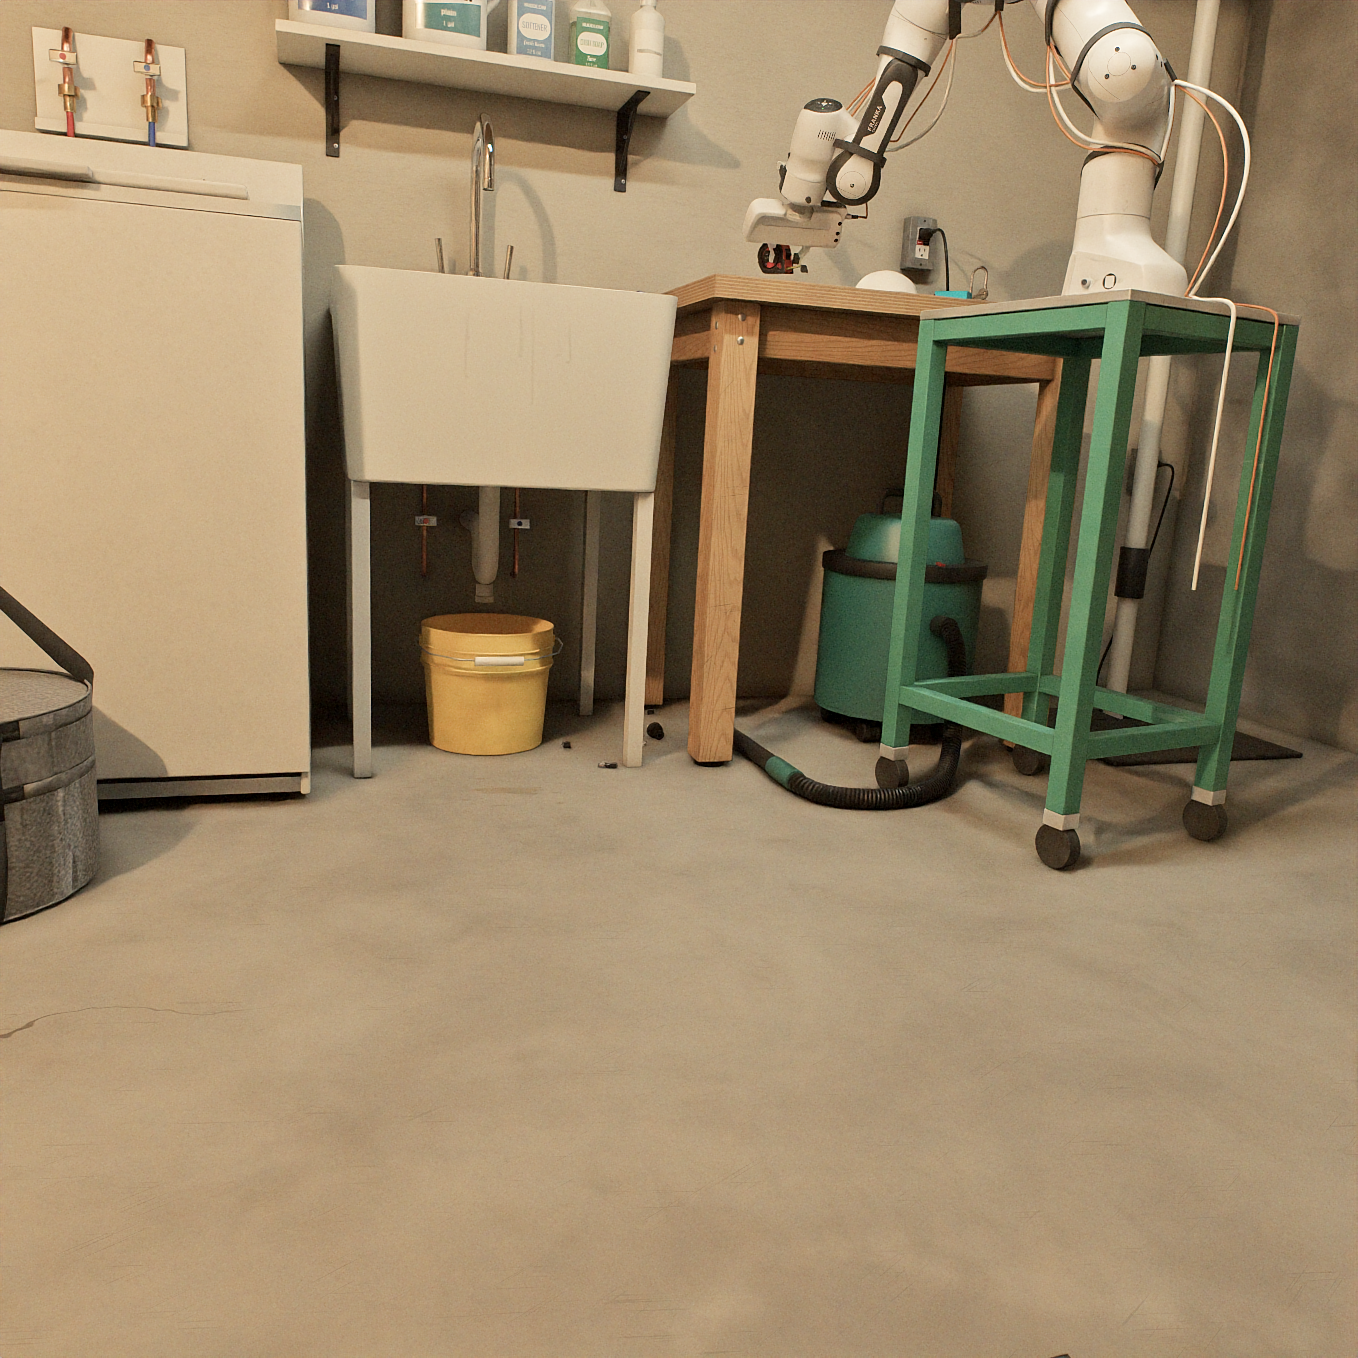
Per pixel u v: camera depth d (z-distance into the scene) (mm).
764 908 1533
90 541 1656
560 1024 1203
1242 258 2857
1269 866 1800
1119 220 1745
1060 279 2833
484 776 2052
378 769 2060
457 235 2388
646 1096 1080
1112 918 1561
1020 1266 879
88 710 1472
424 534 2435
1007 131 2707
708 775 2131
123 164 2043
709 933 1446
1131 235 1741
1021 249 2783
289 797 1874
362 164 2305
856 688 2386
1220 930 1540
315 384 2367
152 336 1623
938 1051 1189
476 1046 1152
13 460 1604
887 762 2072
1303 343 2684
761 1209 929
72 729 1424
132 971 1268
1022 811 2014
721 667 2141
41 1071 1068
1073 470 2120
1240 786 2247
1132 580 2709
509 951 1366
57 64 2110
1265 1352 806
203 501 1690
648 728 2367
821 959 1389
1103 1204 958
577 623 2647
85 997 1207
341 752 2154
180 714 1744
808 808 1968
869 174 2066
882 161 2055
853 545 2422
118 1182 920
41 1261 831
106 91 2142
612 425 1983
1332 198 2602
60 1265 828
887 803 1971
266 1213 894
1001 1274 869
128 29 2136
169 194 1592
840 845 1792
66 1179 921
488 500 2181
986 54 2650
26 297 1567
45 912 1405
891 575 2305
